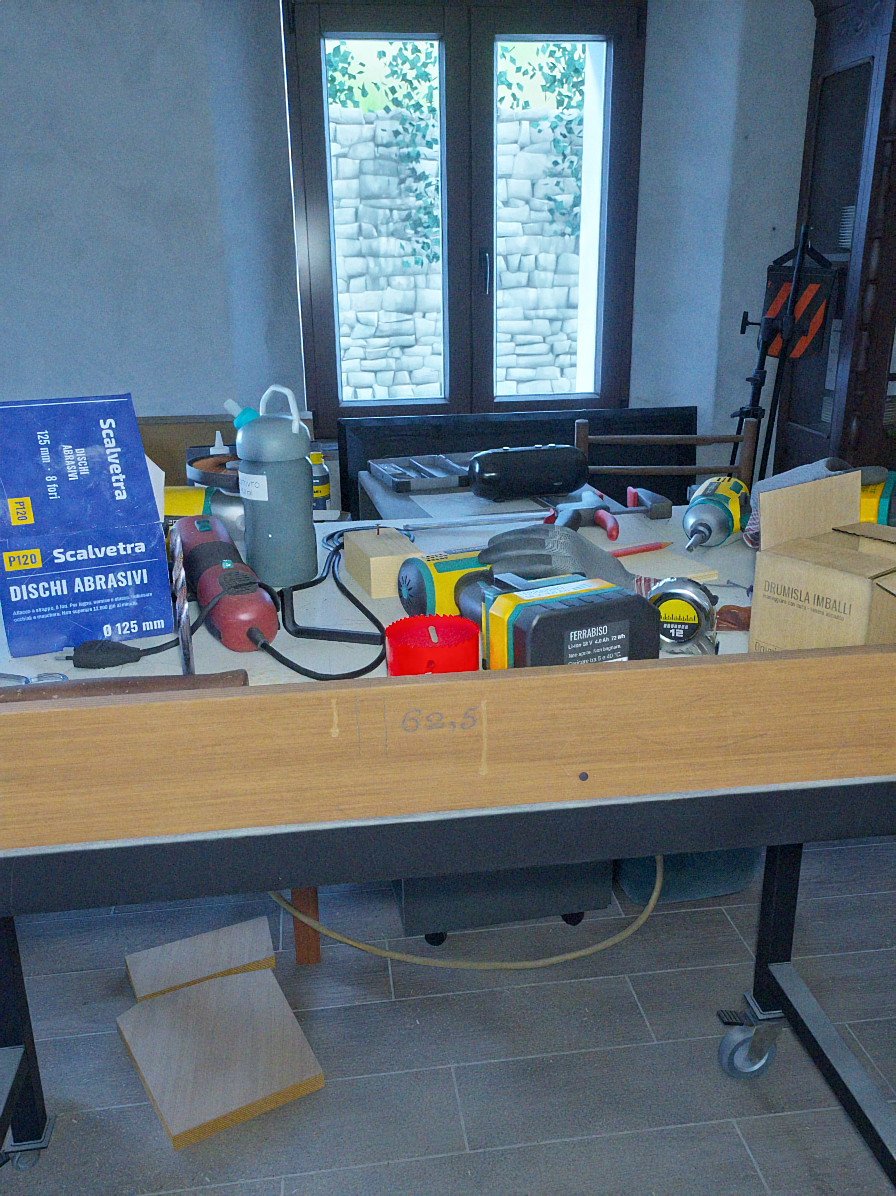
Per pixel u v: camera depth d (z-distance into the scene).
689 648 0.879
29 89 2.943
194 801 0.700
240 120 3.120
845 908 2.126
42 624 0.903
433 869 0.738
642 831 0.752
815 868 2.263
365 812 0.721
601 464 3.442
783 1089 1.676
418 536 1.275
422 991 1.903
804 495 0.867
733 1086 1.682
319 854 0.721
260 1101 1.634
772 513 0.845
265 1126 1.619
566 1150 1.568
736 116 3.227
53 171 3.013
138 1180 1.531
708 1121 1.618
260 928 2.041
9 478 0.892
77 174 3.024
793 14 3.154
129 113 2.991
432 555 0.973
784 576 0.825
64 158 3.007
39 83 2.942
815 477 1.127
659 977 1.931
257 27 3.120
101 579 0.913
